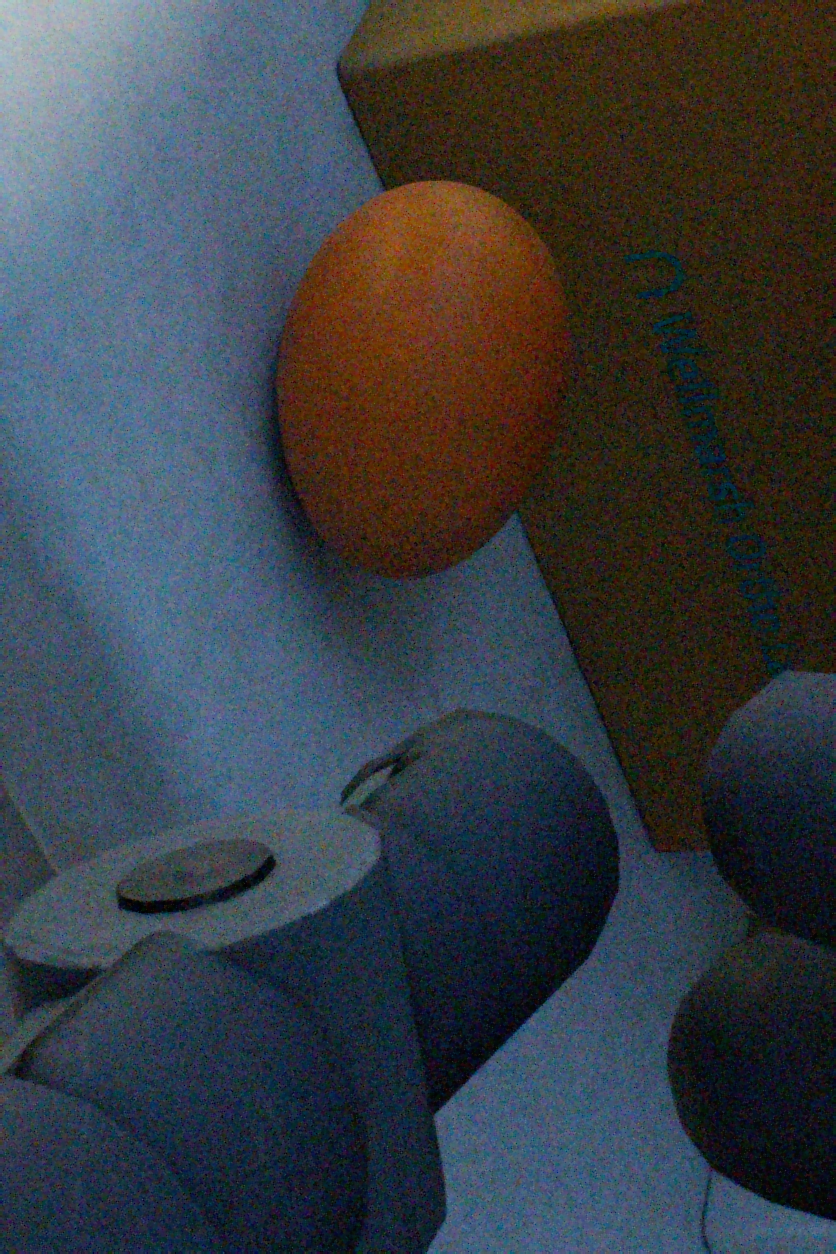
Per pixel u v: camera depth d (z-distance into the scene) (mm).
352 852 90
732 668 382
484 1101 315
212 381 260
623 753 403
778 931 483
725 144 308
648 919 411
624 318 333
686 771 403
